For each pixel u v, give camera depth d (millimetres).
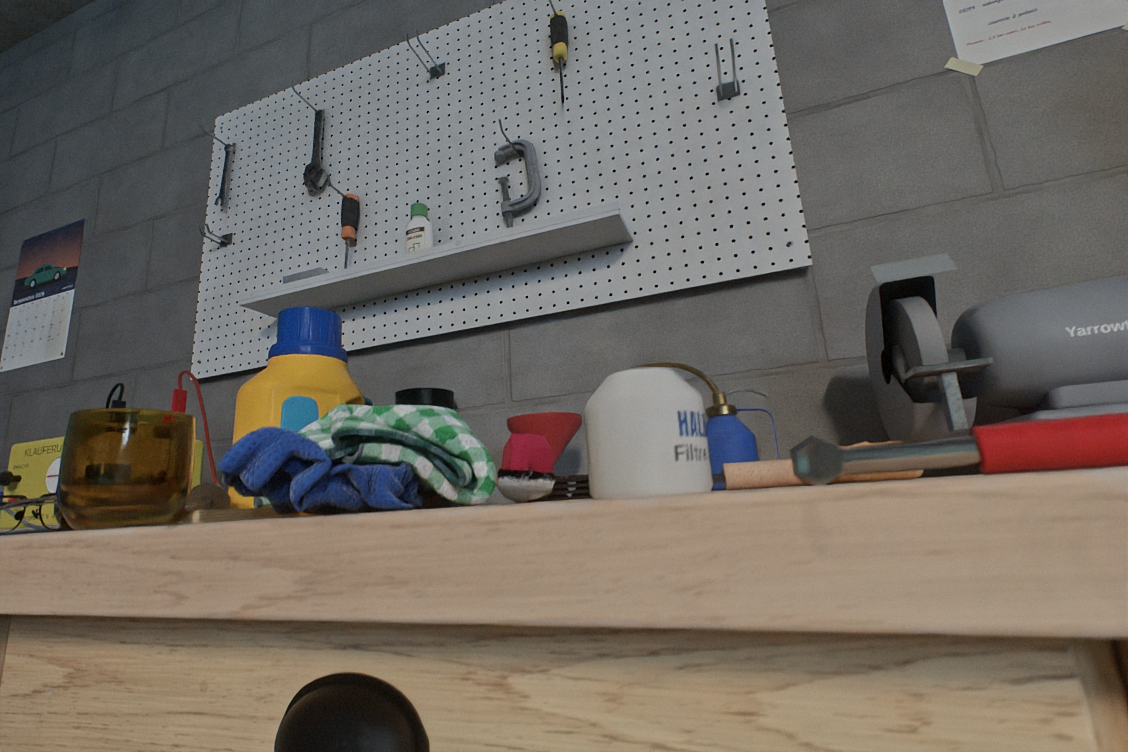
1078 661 210
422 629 296
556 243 878
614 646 259
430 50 1137
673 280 850
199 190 1362
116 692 367
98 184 1532
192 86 1462
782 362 792
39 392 1438
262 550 274
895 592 177
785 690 231
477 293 976
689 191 870
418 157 1090
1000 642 209
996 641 209
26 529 696
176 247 1351
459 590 232
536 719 265
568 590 215
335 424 409
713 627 195
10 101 1823
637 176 908
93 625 387
